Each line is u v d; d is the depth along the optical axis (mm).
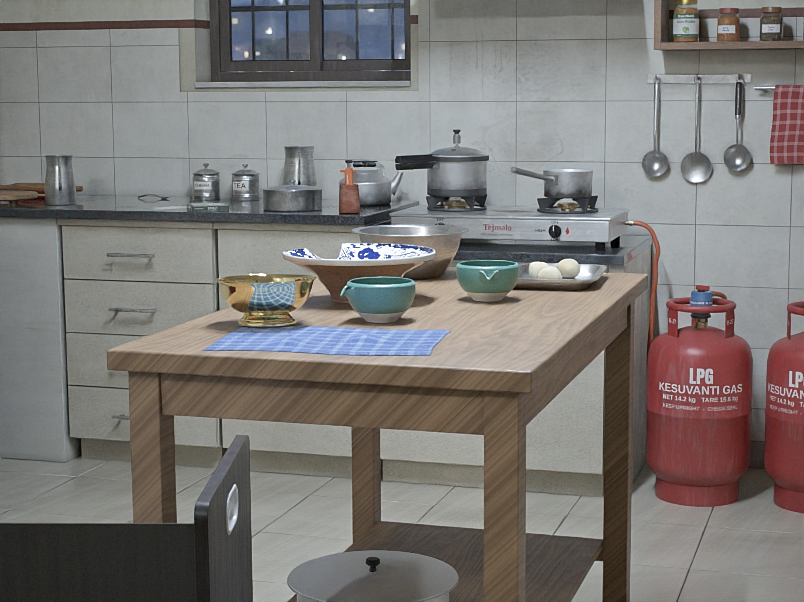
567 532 4309
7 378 5155
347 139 5271
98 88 5525
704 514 4478
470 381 2272
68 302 5060
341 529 4349
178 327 2668
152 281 4980
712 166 4916
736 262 4936
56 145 5608
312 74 5421
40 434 5147
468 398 2312
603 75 4979
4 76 5632
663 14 4760
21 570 1921
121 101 5505
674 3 4888
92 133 5557
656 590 3812
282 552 4140
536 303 2932
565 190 4692
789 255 4883
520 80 5063
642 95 4951
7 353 5142
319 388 2382
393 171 5237
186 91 5433
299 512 4525
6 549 1918
